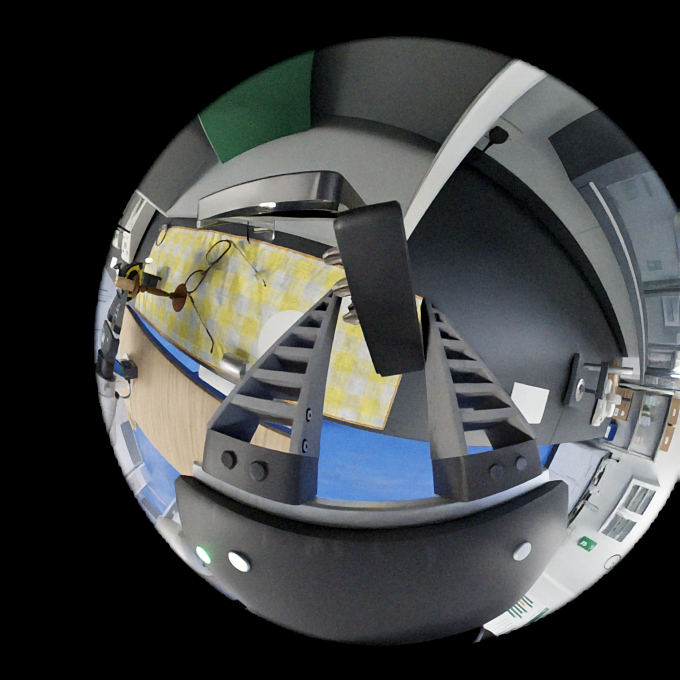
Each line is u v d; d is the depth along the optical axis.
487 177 0.356
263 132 0.135
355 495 1.124
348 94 0.138
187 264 0.180
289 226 0.220
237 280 0.224
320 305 0.065
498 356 0.360
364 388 0.290
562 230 0.394
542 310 0.403
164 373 0.191
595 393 0.376
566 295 0.447
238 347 0.231
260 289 0.238
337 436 1.090
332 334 0.067
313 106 0.159
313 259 0.261
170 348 0.682
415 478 1.249
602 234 0.293
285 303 0.252
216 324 0.216
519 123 0.148
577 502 0.959
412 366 0.069
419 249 0.308
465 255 0.333
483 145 0.266
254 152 0.169
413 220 0.157
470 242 0.336
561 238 0.428
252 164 0.176
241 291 0.228
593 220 0.278
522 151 0.228
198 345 0.203
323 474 1.062
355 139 0.232
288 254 0.248
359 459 1.130
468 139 0.058
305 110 0.132
